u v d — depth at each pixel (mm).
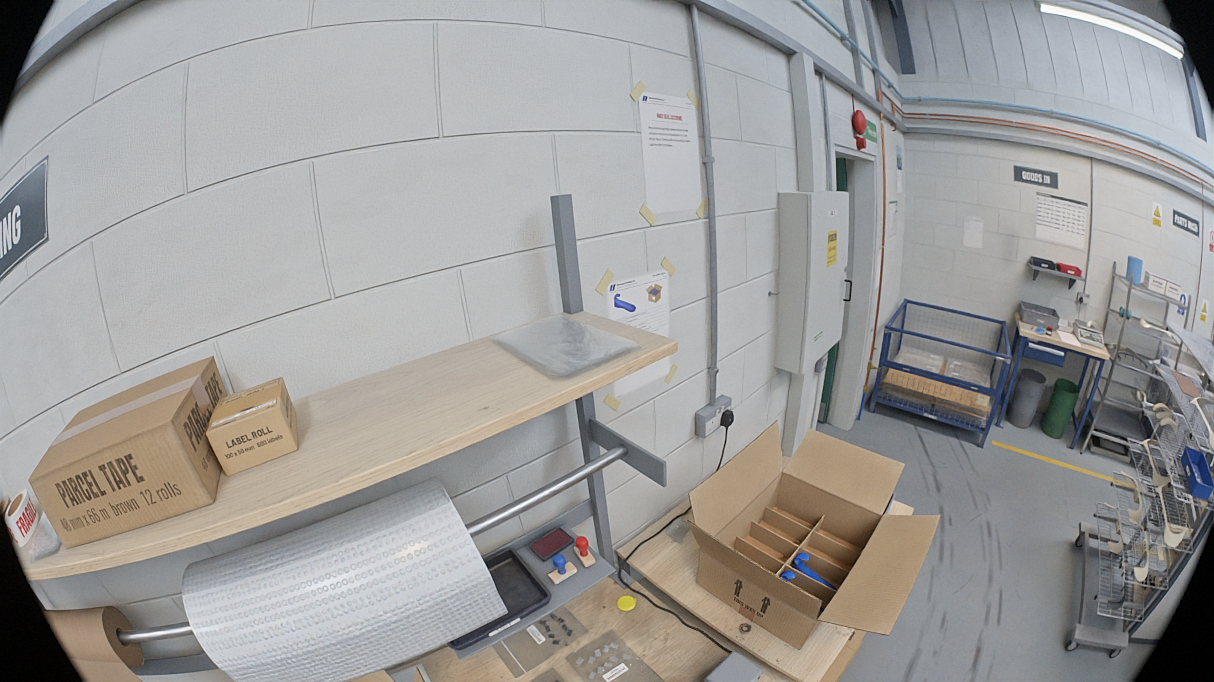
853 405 2709
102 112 158
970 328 2756
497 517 589
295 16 366
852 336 2599
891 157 2500
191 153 322
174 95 267
